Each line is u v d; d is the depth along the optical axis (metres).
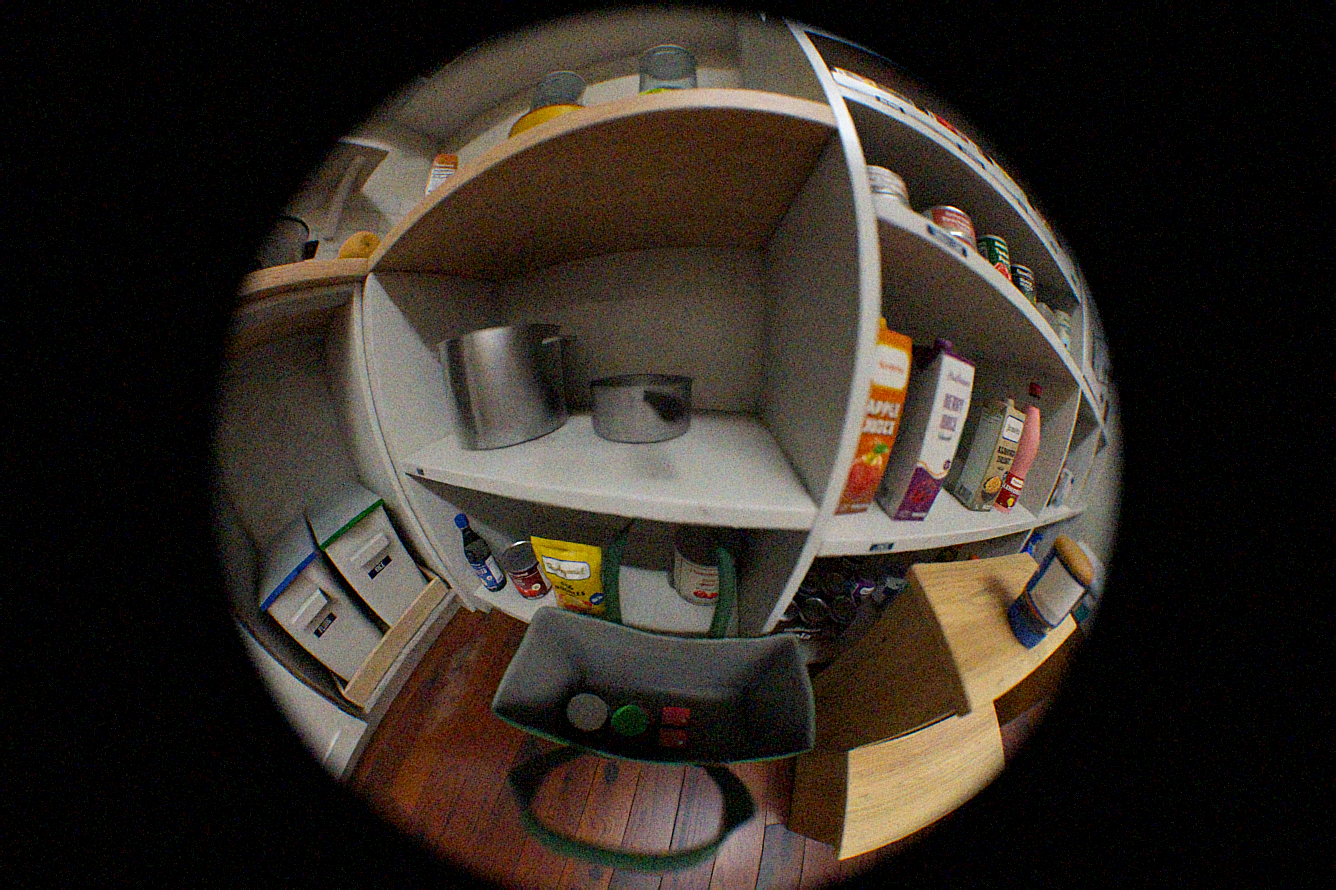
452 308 0.370
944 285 0.130
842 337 0.167
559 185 0.171
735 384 0.529
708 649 0.310
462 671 0.351
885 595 0.408
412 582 0.363
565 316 0.516
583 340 0.538
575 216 0.257
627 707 0.269
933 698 0.076
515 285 0.489
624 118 0.080
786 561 0.279
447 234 0.187
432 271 0.276
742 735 0.292
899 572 0.400
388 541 0.316
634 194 0.216
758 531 0.446
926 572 0.172
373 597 0.247
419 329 0.306
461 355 0.274
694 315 0.479
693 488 0.252
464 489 0.490
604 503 0.249
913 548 0.211
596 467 0.294
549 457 0.321
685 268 0.435
